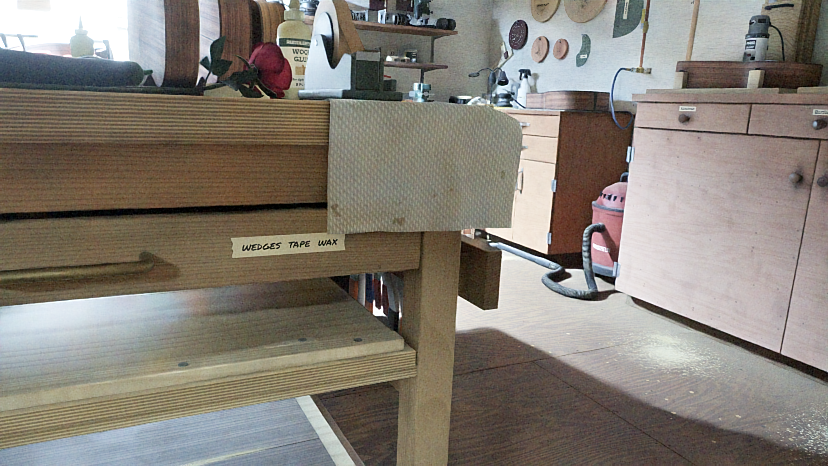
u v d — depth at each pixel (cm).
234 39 176.2
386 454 140.7
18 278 40.3
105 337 59.6
